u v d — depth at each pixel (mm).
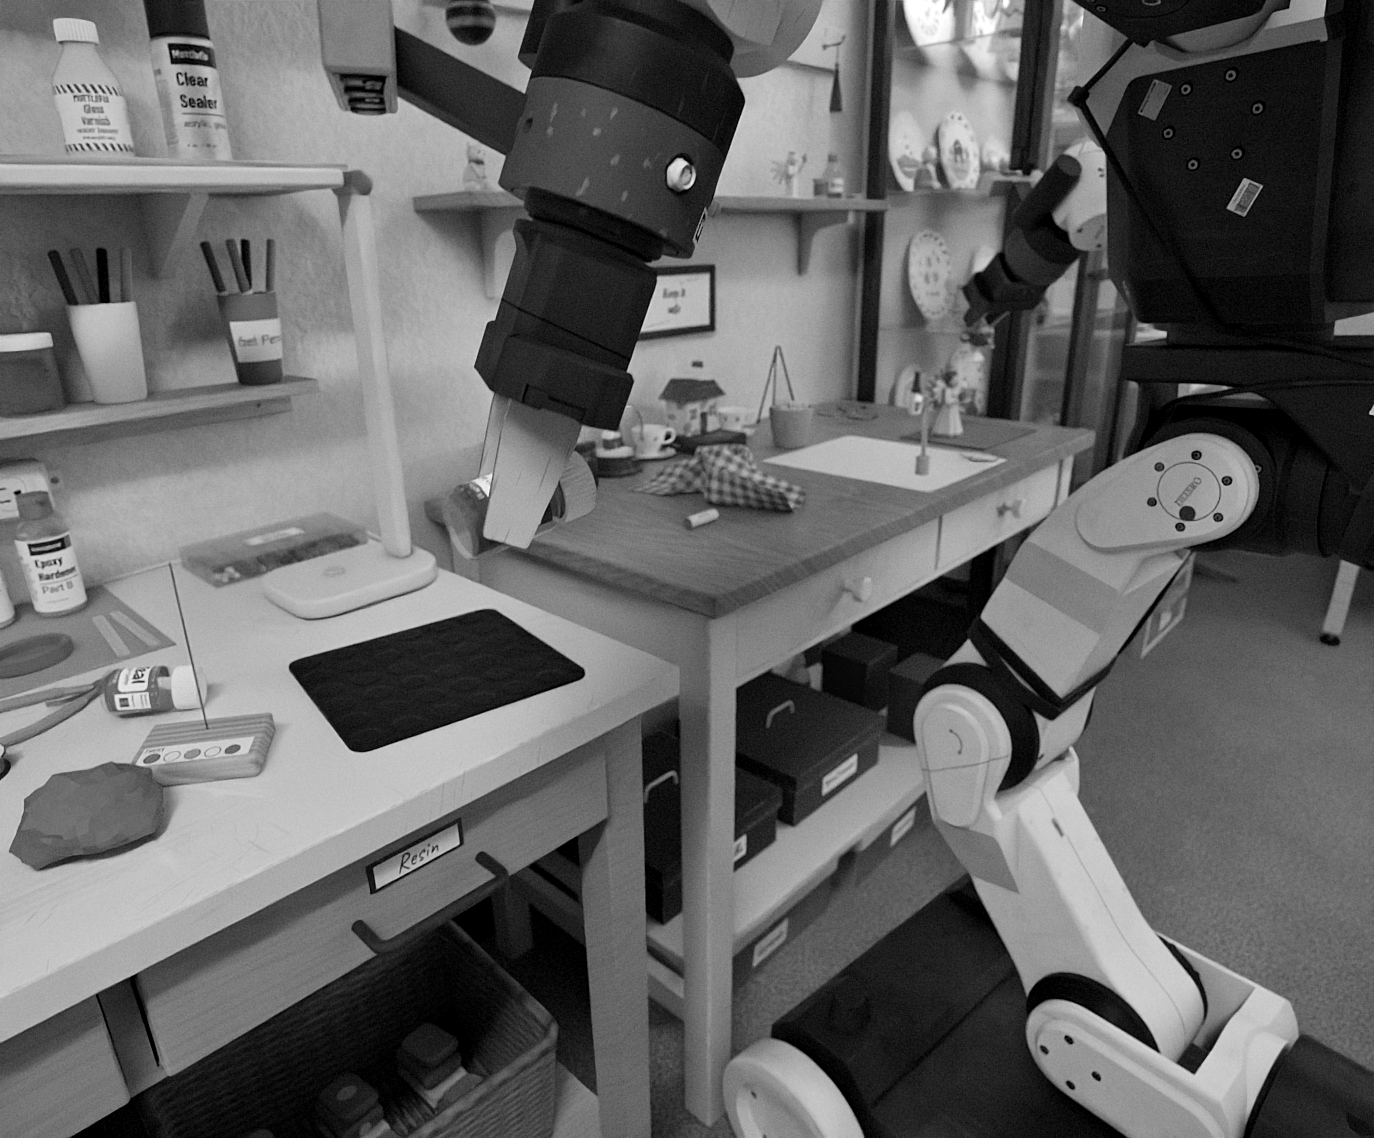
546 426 374
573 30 332
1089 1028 883
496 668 709
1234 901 1500
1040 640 871
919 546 1193
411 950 991
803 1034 1039
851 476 1253
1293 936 1419
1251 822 1700
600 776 702
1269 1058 827
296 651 757
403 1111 934
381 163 1061
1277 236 596
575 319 350
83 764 594
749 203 1349
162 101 821
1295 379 641
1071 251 1108
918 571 1207
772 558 943
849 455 1373
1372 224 560
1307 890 1518
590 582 1033
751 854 1344
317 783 568
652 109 331
